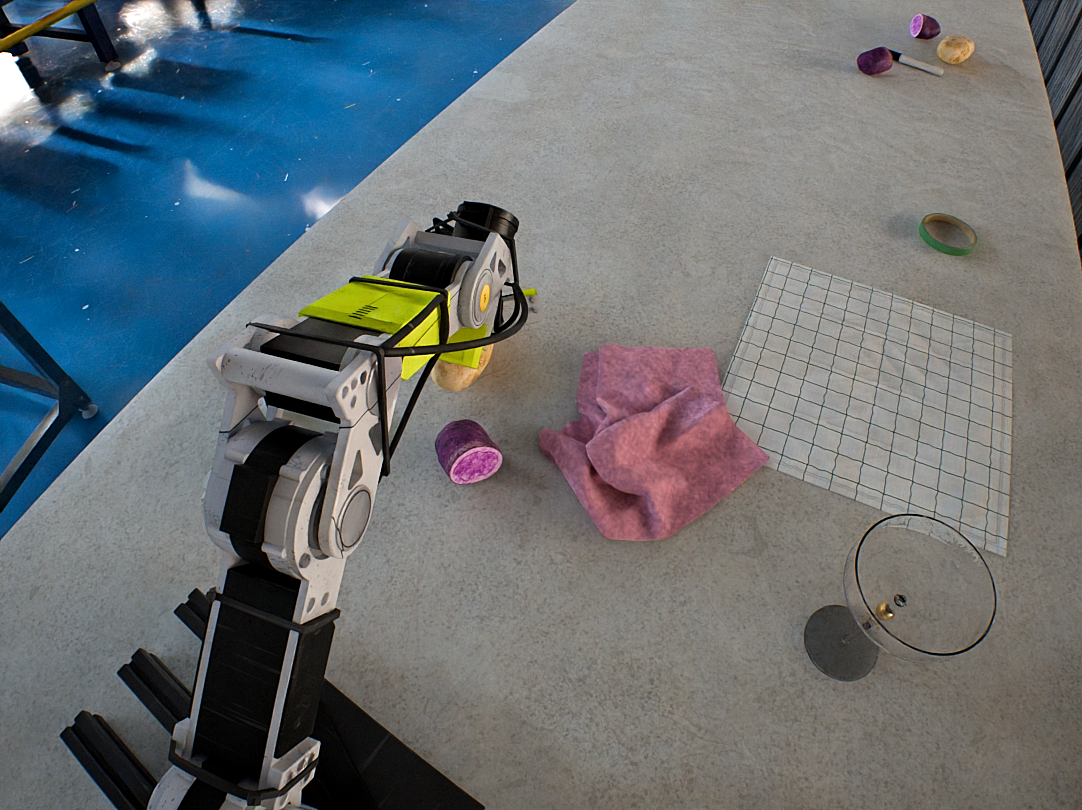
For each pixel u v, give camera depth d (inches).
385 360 12.66
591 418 26.36
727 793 18.07
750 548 23.12
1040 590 21.43
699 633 21.25
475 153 39.97
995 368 28.03
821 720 19.25
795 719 19.32
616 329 30.18
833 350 28.95
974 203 36.14
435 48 120.99
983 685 19.48
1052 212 35.71
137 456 26.27
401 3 137.86
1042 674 19.55
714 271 32.56
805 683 20.02
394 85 111.48
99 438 26.89
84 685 20.23
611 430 24.67
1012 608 21.07
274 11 139.71
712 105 43.36
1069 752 17.79
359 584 22.65
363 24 130.86
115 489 25.24
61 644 21.09
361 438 12.47
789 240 33.97
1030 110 43.91
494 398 27.78
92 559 23.28
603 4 55.61
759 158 39.10
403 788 17.25
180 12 145.11
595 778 18.52
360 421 12.27
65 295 79.42
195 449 26.49
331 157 96.95
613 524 23.40
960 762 18.04
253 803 11.37
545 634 21.45
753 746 18.89
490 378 28.48
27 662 20.64
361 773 17.50
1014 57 50.11
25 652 20.86
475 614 21.92
